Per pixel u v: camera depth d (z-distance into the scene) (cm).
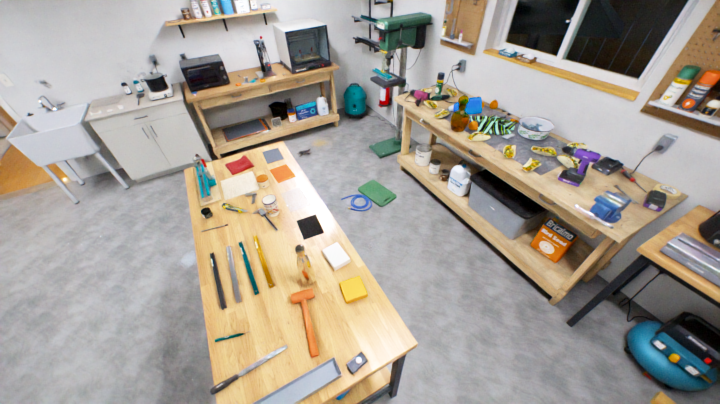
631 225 149.5
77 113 309.6
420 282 230.9
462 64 268.4
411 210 291.1
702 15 137.9
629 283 210.3
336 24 389.9
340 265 139.7
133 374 190.5
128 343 205.6
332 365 108.7
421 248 255.6
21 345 208.1
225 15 312.7
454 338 198.1
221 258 148.3
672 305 191.2
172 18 307.7
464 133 224.3
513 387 175.5
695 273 130.1
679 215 171.7
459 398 172.6
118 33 295.1
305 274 127.0
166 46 319.4
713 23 134.4
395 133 367.8
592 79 191.1
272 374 107.6
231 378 105.4
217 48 342.8
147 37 307.4
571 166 183.4
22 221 305.2
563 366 182.6
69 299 233.9
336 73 432.0
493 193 224.8
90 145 293.4
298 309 126.0
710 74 135.4
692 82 146.7
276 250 150.5
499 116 241.7
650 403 166.7
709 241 139.5
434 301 218.5
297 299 125.6
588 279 221.1
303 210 171.8
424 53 314.3
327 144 391.1
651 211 156.0
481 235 263.4
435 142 339.3
